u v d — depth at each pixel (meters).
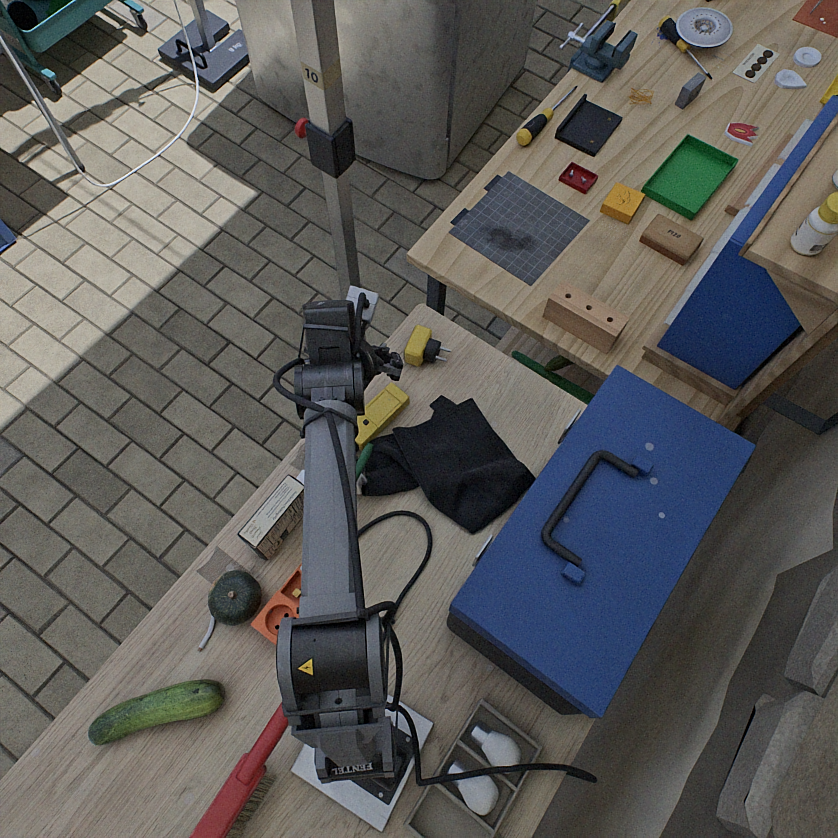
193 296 2.142
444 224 1.293
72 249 2.204
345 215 1.214
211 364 2.047
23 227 2.234
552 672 0.779
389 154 2.262
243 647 0.962
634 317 1.214
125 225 2.248
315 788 0.895
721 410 1.143
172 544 1.831
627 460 0.884
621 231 1.290
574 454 0.886
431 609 0.986
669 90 1.434
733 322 0.996
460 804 0.867
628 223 1.293
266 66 2.256
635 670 1.355
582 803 1.161
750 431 1.819
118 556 1.813
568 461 0.882
